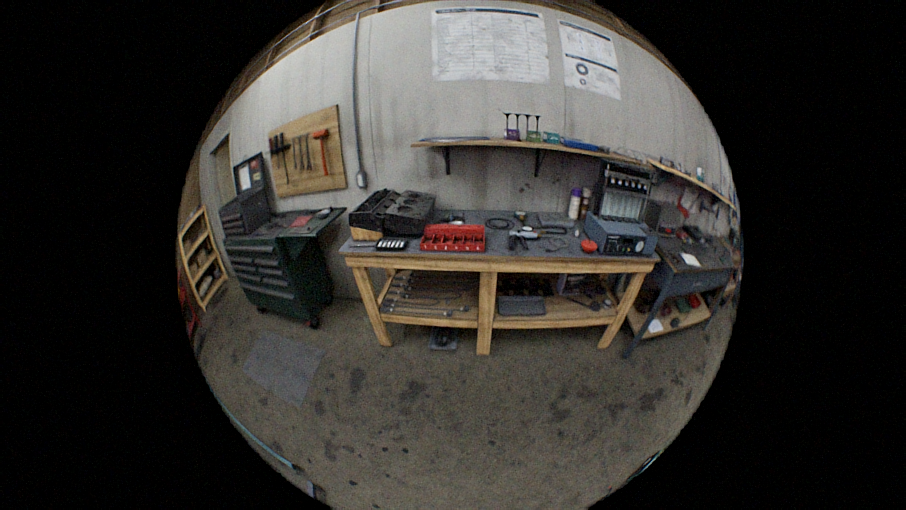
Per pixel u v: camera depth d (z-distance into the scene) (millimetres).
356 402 1259
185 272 1247
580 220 1420
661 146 1105
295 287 1472
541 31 858
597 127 1167
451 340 1734
